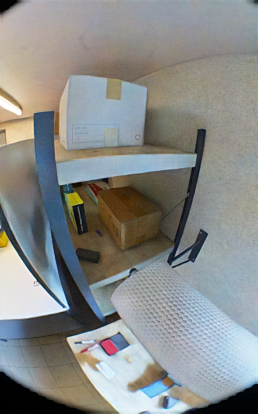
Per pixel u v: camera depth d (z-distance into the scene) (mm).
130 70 507
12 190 374
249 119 271
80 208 576
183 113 467
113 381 198
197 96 391
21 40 110
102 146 388
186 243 588
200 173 472
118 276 457
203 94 369
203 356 93
